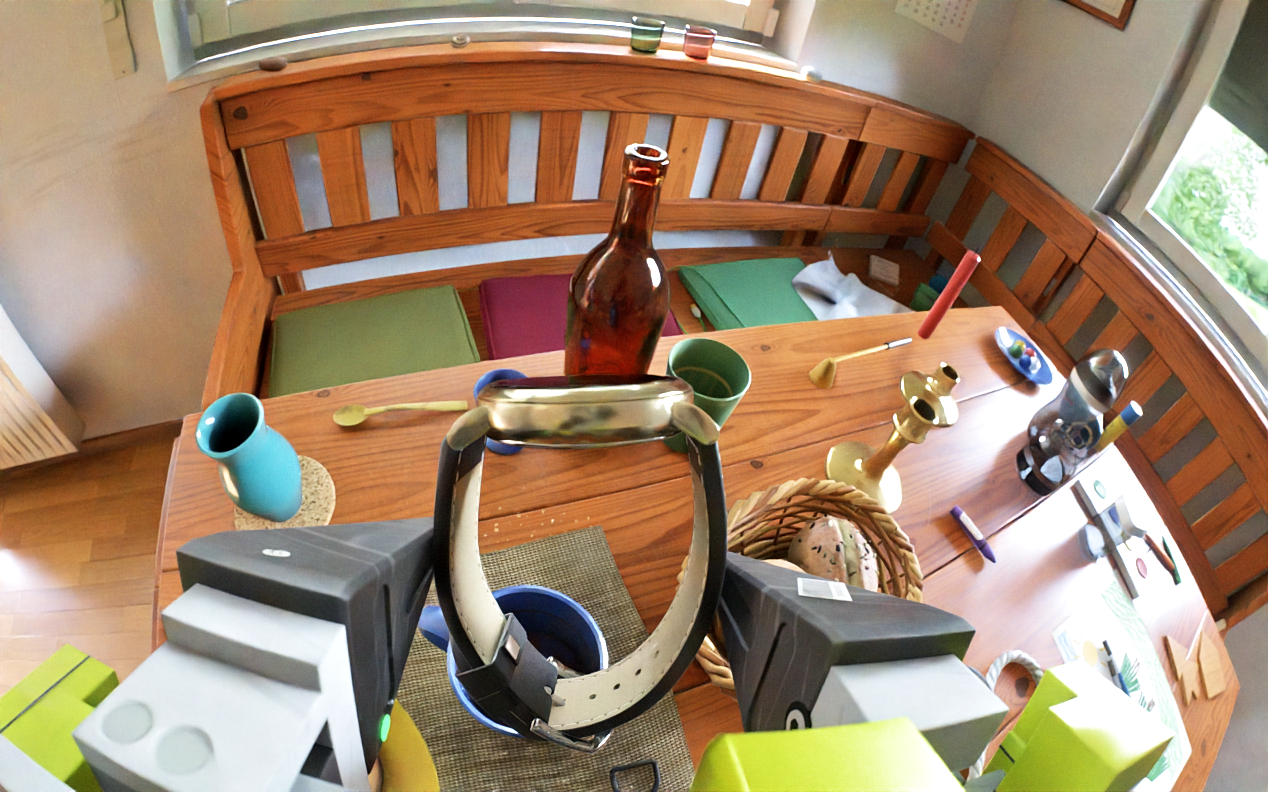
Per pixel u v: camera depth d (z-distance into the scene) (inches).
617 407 3.06
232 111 23.55
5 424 27.78
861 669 2.21
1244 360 23.85
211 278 35.04
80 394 35.61
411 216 35.38
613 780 10.70
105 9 14.94
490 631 4.13
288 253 33.01
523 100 31.17
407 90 27.75
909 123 41.15
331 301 36.86
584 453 17.36
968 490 18.67
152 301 33.55
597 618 13.68
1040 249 40.52
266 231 31.24
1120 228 35.52
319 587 2.02
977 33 36.54
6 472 35.20
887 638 2.25
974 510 18.01
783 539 15.90
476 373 18.96
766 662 2.95
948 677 2.10
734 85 34.48
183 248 31.77
